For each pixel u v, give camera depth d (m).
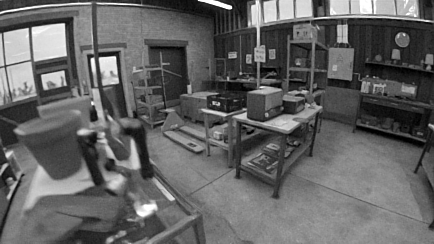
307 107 2.036
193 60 5.846
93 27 0.920
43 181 0.444
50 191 0.405
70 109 0.644
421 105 1.868
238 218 1.377
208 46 6.146
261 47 4.888
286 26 4.081
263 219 1.344
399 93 2.424
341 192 1.522
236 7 4.661
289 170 2.034
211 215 1.423
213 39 6.223
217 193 1.711
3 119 2.336
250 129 2.478
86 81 3.626
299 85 4.371
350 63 3.106
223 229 1.269
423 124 2.210
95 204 0.387
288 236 1.143
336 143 2.659
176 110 5.413
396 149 2.187
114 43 3.877
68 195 0.402
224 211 1.466
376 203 1.252
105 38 3.668
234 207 1.509
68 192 0.418
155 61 5.118
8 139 2.511
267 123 1.468
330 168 1.975
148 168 0.506
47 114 0.579
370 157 2.088
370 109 3.130
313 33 2.101
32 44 2.528
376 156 2.087
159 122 3.833
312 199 1.503
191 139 3.112
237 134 1.767
